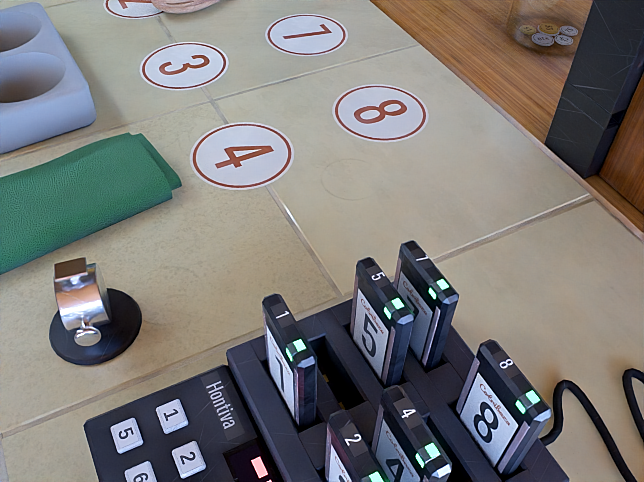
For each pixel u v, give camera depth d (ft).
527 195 1.929
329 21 2.622
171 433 1.281
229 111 2.192
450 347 1.379
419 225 1.836
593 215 1.875
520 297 1.663
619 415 1.434
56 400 1.439
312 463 1.198
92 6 2.697
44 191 1.789
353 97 2.256
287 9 2.691
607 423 1.421
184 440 1.272
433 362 1.338
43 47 2.194
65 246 1.759
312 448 1.219
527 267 1.734
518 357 1.538
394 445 1.069
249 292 1.662
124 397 1.449
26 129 2.003
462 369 1.342
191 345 1.548
